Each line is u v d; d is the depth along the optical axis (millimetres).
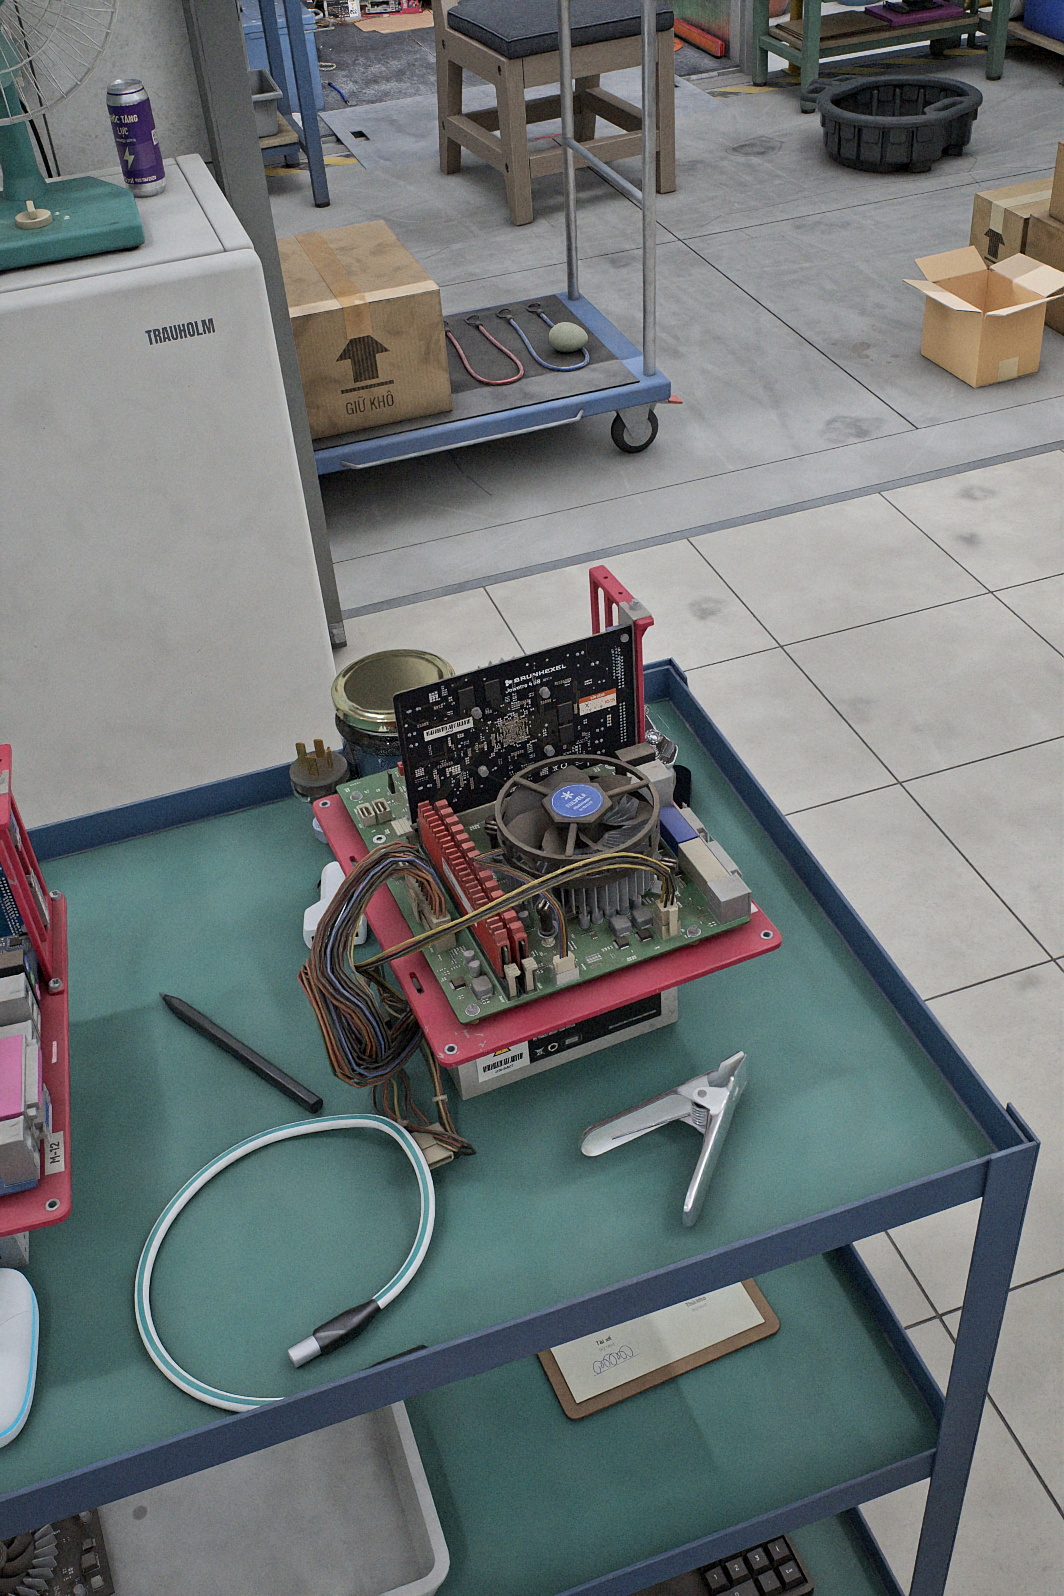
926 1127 870
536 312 3342
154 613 2044
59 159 2176
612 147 4253
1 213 1889
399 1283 805
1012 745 2360
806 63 4792
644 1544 1004
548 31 3999
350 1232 842
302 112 4335
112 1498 737
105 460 1901
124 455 1905
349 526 3027
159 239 1885
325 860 1082
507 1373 1103
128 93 1933
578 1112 895
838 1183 845
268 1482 1050
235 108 2131
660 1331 1117
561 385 3049
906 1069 903
